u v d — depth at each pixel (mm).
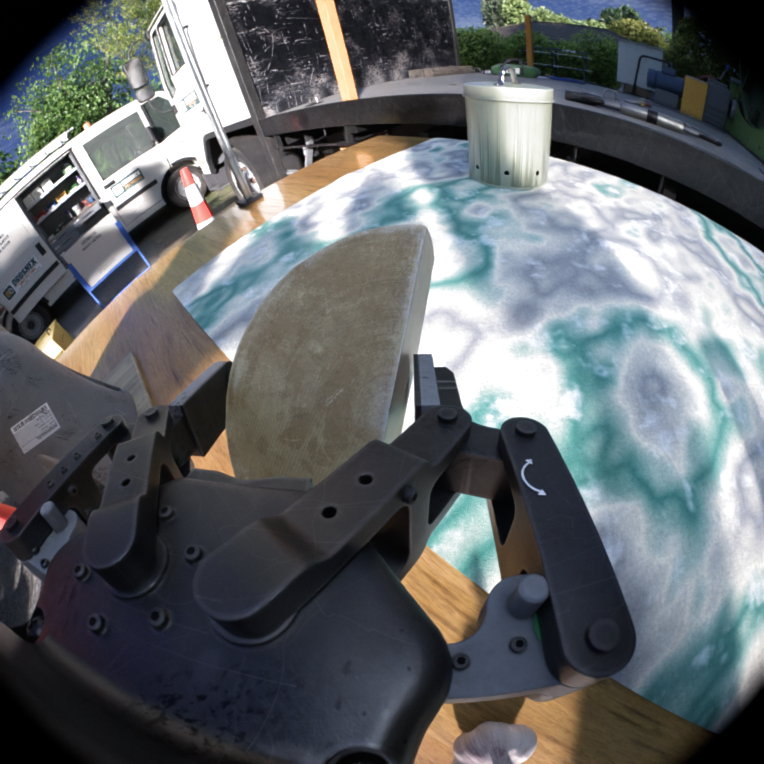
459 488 77
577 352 286
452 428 72
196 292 492
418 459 57
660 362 259
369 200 557
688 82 718
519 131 407
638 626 141
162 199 3387
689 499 179
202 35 1024
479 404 278
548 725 120
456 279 377
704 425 208
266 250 517
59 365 256
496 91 359
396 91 1073
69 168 2214
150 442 64
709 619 119
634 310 298
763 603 97
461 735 123
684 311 285
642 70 1040
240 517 53
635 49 935
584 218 424
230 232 624
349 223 512
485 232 429
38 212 2260
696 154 393
